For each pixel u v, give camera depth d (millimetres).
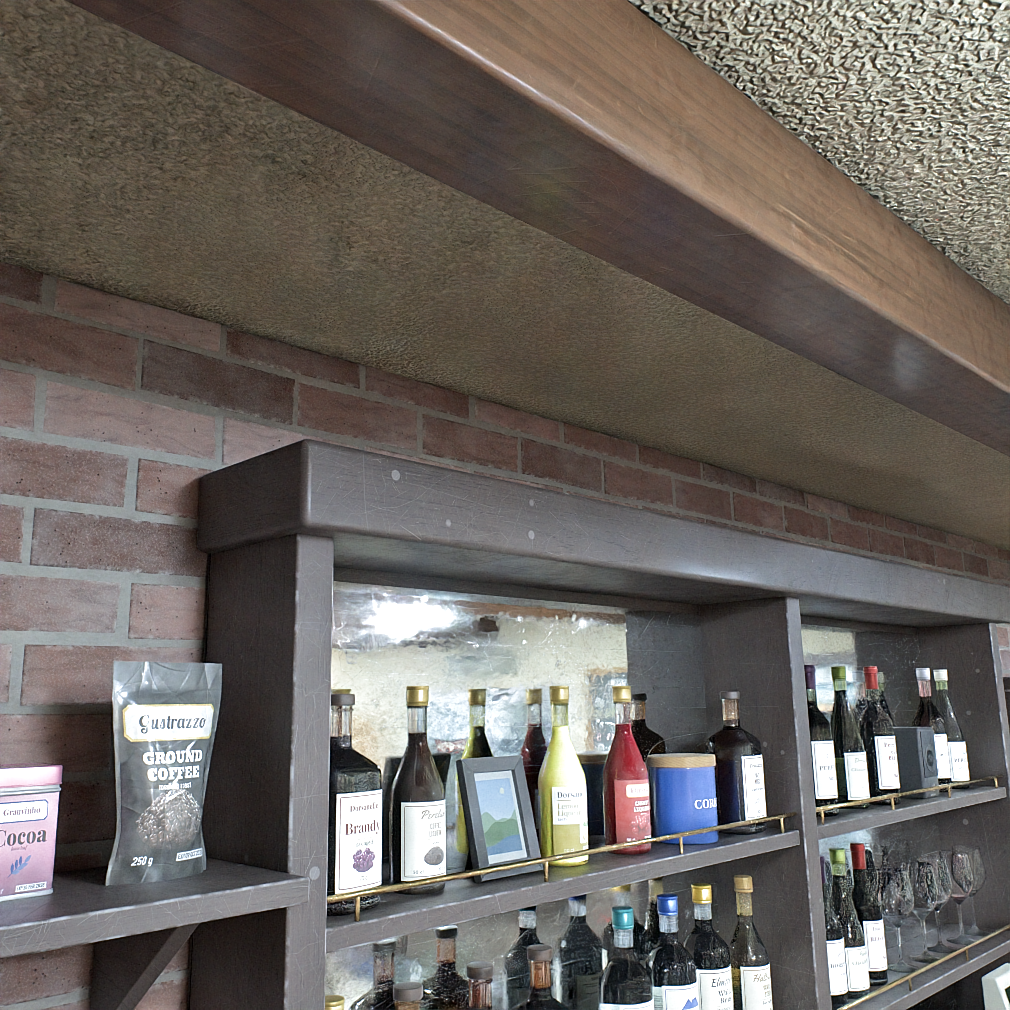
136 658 1126
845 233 912
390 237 1052
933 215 1025
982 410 1279
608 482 1818
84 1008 1025
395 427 1467
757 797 1711
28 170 909
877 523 2647
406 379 1497
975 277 1178
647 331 1332
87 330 1146
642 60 699
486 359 1428
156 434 1190
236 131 854
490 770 1356
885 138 882
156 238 1044
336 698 1165
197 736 1017
